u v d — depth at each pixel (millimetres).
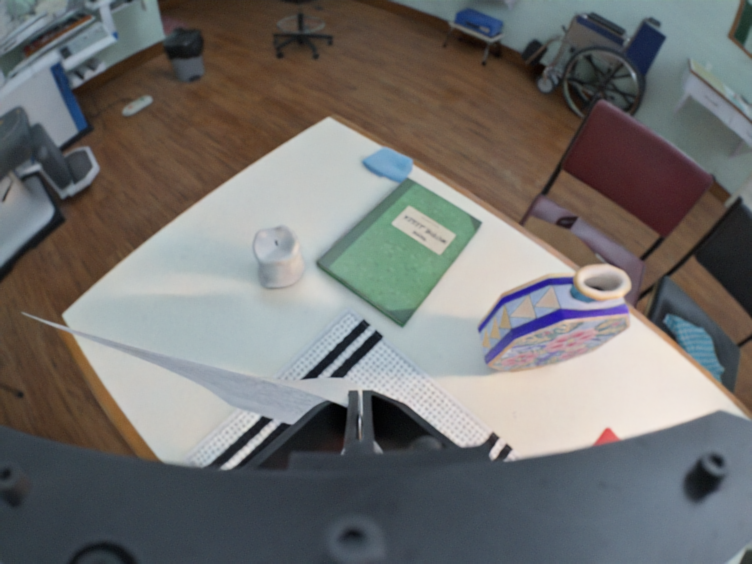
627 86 2185
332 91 2149
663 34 1603
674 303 948
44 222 1397
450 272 615
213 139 1835
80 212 1516
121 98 2032
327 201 670
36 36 1413
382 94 2175
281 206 655
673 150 764
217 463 426
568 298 381
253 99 2052
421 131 2004
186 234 606
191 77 2108
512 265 635
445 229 641
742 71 1421
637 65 1867
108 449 1020
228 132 1872
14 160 1082
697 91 1571
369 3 3066
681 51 1709
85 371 462
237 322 533
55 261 1363
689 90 1608
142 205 1566
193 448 431
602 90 2079
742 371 1390
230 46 2438
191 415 455
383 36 2674
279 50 2285
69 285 1313
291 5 2974
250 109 1995
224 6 2948
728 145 1852
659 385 536
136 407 449
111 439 1040
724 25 1305
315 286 577
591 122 865
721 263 824
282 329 535
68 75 1515
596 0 1891
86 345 482
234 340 518
